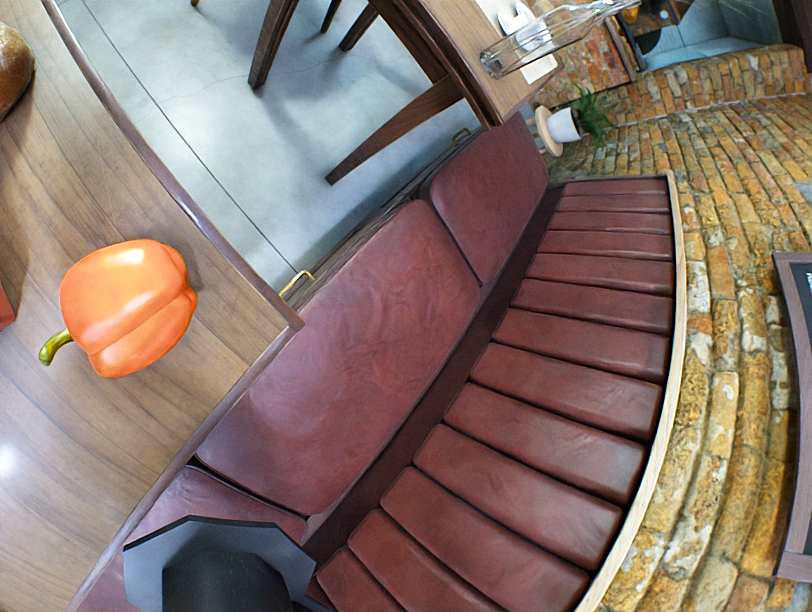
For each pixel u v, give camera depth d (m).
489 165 0.833
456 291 0.748
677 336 0.407
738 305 0.414
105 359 0.101
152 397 0.159
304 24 0.881
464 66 0.353
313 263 0.991
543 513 0.373
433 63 0.443
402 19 0.393
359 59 1.048
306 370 0.519
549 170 1.723
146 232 0.156
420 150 1.259
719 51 1.204
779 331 0.282
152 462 0.153
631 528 0.250
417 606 0.333
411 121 0.582
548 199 1.129
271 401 0.479
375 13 0.777
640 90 1.250
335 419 0.555
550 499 0.386
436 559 0.410
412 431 0.694
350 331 0.572
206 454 0.408
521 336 0.693
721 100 0.825
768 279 0.358
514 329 0.722
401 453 0.657
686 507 0.268
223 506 0.415
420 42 0.418
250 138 0.830
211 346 0.187
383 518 0.519
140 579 0.117
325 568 0.463
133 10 0.471
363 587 0.400
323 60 0.952
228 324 0.194
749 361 0.321
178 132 0.688
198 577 0.131
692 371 0.435
